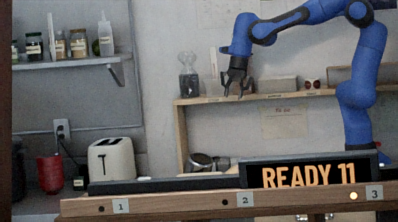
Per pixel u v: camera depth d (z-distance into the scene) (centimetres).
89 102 530.9
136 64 522.7
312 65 511.9
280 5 510.3
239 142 522.6
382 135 511.4
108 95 528.9
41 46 515.2
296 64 513.0
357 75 468.0
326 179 287.1
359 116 475.1
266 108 517.9
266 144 520.7
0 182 338.3
